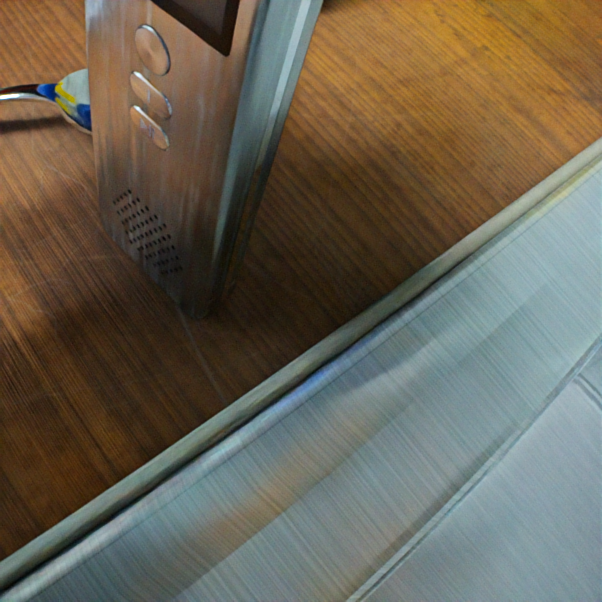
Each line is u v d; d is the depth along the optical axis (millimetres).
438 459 107
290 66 61
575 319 132
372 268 127
